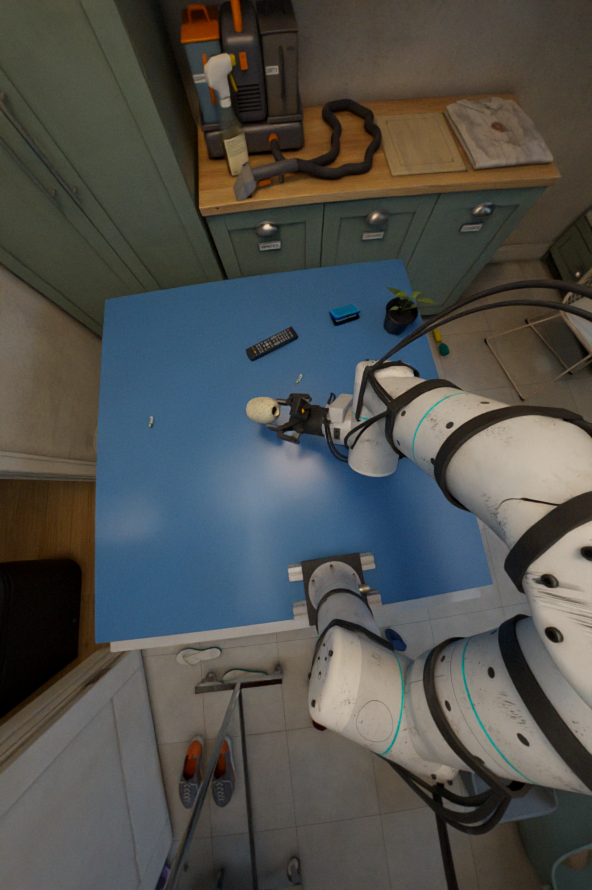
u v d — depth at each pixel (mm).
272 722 1244
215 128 799
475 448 192
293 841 1130
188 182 796
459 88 943
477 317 1746
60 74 531
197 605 742
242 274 1161
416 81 914
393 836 1129
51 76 531
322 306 961
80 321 1283
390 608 736
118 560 772
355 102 908
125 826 957
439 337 1681
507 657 189
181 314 963
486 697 197
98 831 864
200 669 1302
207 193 850
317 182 854
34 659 1090
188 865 1112
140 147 676
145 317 963
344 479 819
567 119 1062
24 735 816
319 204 890
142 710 1204
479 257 1207
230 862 1114
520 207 971
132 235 911
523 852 1103
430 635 1323
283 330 913
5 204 750
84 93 564
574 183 1340
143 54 556
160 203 822
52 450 1084
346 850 1119
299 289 979
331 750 1213
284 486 816
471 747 206
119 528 793
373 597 705
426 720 248
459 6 756
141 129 636
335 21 763
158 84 628
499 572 1386
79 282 1067
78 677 1084
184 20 661
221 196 845
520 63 888
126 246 941
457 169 856
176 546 780
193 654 1283
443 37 815
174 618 734
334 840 1129
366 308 957
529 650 180
